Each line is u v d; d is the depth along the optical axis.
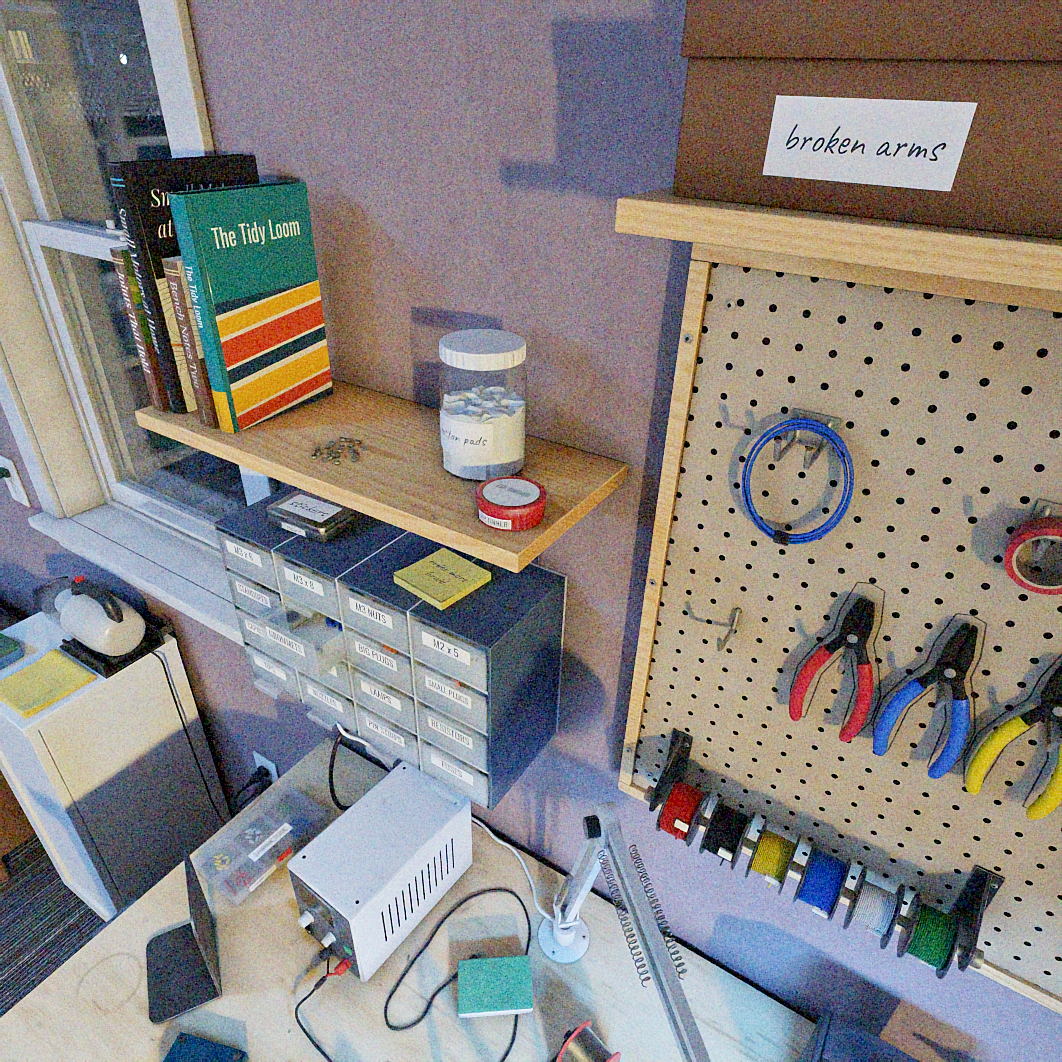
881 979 0.840
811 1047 0.764
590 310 0.656
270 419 0.771
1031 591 0.513
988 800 0.635
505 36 0.586
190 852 1.697
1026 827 0.627
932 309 0.491
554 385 0.713
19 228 1.266
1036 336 0.467
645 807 0.930
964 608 0.571
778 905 0.878
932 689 0.616
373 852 0.932
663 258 0.598
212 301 0.672
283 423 0.763
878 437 0.548
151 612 1.511
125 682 1.401
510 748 0.832
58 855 1.687
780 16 0.339
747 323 0.562
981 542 0.542
